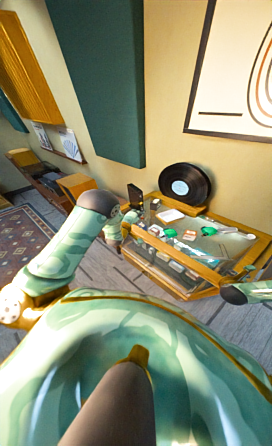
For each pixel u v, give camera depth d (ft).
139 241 1.560
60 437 0.341
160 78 1.745
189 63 1.488
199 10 1.222
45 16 2.147
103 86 2.147
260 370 0.462
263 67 1.197
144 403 0.271
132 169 3.357
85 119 2.953
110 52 1.757
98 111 2.564
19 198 8.716
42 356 0.423
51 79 3.021
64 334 0.463
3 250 5.827
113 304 0.557
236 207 2.286
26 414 0.342
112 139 2.840
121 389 0.283
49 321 0.523
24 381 0.384
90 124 2.960
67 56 2.192
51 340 0.455
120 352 0.470
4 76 3.729
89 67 2.080
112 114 2.405
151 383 0.418
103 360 0.452
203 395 0.362
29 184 9.190
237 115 1.507
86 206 0.719
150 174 3.070
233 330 3.616
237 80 1.339
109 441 0.168
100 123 2.746
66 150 4.797
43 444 0.323
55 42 2.344
